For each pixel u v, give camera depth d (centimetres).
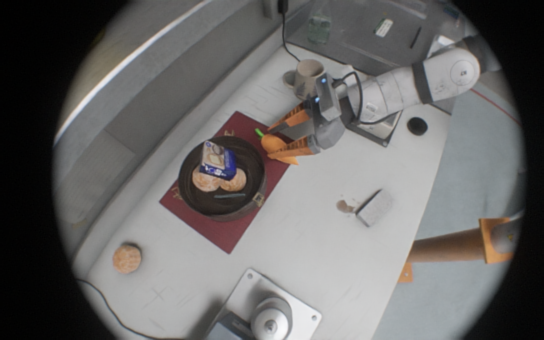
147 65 12.9
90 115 11.0
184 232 51.1
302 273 47.7
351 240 50.5
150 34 12.4
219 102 64.3
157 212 52.9
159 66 13.7
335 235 51.0
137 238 50.2
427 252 82.8
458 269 129.7
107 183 44.0
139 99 42.0
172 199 54.1
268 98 67.5
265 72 72.2
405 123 64.1
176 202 53.8
